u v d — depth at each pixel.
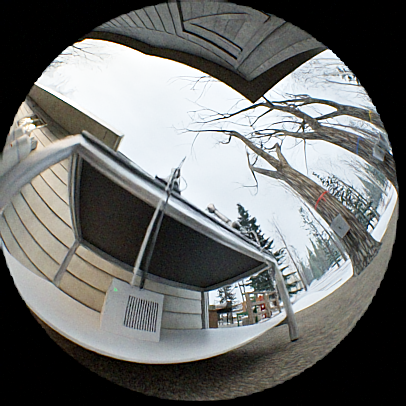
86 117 1.258
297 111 2.331
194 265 0.787
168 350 0.146
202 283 1.055
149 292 0.370
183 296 1.233
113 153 0.347
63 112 0.972
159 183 0.430
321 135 1.897
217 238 0.525
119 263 0.801
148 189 0.380
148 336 0.218
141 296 0.337
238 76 1.130
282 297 0.525
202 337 0.356
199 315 1.129
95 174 0.384
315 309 0.573
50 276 0.334
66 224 0.784
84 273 0.669
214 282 1.046
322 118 2.434
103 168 0.325
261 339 0.506
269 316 1.945
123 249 0.694
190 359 0.105
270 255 0.766
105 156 0.330
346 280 0.608
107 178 0.398
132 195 0.448
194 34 0.485
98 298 0.609
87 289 0.589
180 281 1.017
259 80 1.062
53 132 0.930
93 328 0.111
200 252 0.680
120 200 0.461
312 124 2.046
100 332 0.112
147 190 0.380
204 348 0.181
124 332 0.182
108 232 0.594
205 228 0.484
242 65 0.843
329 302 0.436
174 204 0.425
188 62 1.175
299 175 2.183
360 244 0.485
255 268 0.865
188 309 1.121
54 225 0.641
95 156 0.297
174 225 0.544
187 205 0.478
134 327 0.221
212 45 0.642
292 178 2.351
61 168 0.983
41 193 0.590
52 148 0.155
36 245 0.342
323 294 1.058
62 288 0.377
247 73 0.960
